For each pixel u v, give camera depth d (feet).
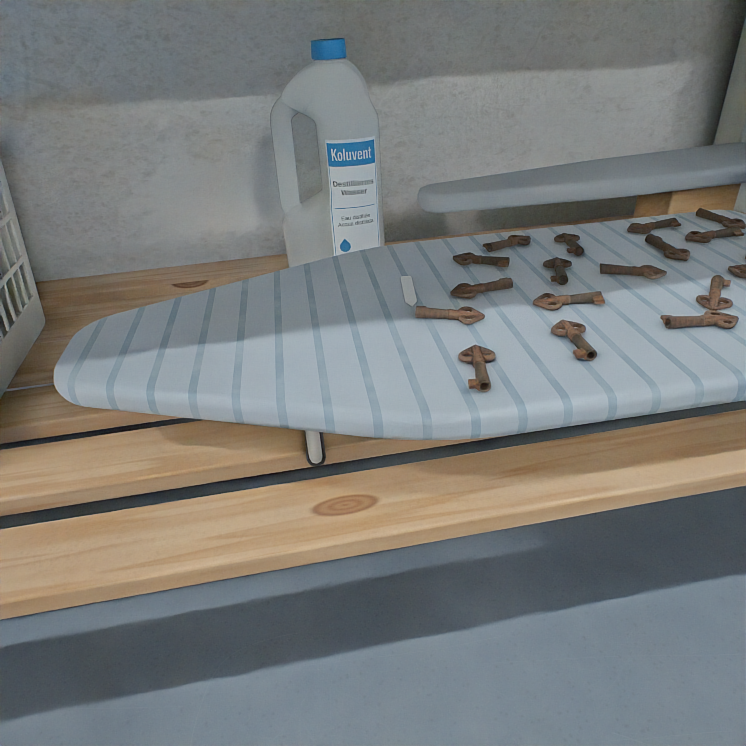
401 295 1.643
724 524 2.110
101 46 2.276
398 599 1.915
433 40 2.470
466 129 2.691
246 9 2.296
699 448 1.442
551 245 1.910
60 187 2.515
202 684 1.706
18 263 2.031
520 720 1.575
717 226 1.980
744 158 2.349
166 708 1.652
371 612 1.879
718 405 2.709
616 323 1.439
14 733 1.615
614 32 2.593
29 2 2.162
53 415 1.711
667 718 1.560
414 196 2.822
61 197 2.538
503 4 2.449
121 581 1.196
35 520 2.308
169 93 2.404
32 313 2.119
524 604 1.875
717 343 1.334
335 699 1.649
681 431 1.501
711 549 2.020
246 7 2.293
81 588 1.186
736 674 1.650
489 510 1.304
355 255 1.926
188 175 2.592
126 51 2.299
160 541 1.277
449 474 1.409
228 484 2.426
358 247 2.303
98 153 2.473
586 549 2.047
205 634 1.843
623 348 1.337
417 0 2.380
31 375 1.940
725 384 1.218
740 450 1.428
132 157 2.508
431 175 2.781
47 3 2.174
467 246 1.942
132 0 2.217
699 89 2.804
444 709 1.610
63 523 1.338
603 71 2.674
